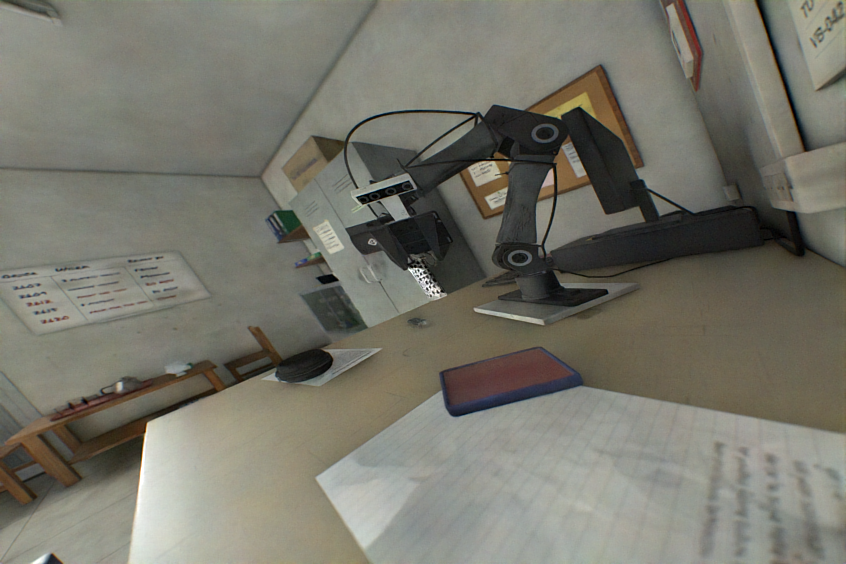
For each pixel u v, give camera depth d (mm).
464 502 141
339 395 316
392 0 1304
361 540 135
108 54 1273
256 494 187
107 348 1902
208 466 238
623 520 114
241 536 156
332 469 192
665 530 107
